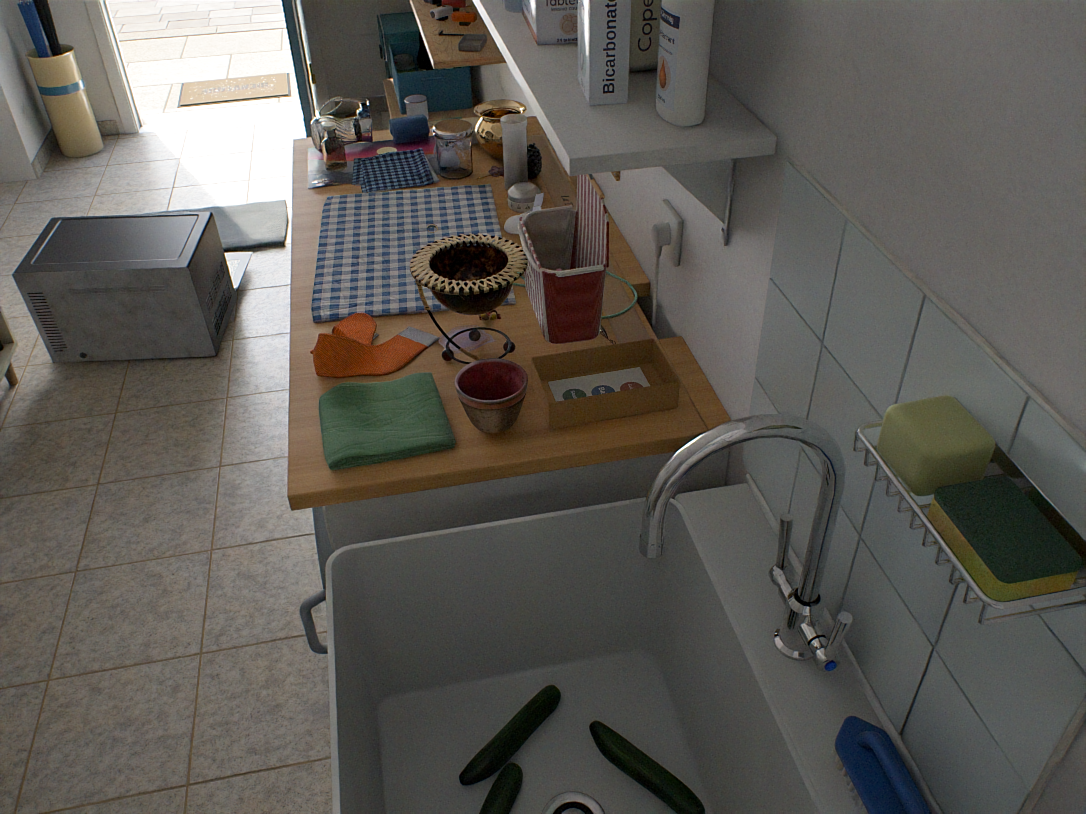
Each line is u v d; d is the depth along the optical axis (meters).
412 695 1.419
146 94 5.158
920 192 0.822
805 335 1.073
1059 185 0.655
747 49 1.139
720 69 1.232
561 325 1.400
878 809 0.904
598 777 1.308
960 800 0.884
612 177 1.860
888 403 0.911
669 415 1.386
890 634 0.973
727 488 1.317
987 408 0.758
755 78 1.128
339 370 1.480
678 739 1.352
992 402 0.750
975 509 0.692
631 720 1.378
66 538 2.465
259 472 2.658
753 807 1.115
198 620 2.240
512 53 1.352
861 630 1.038
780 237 1.102
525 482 1.353
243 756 1.953
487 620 1.369
